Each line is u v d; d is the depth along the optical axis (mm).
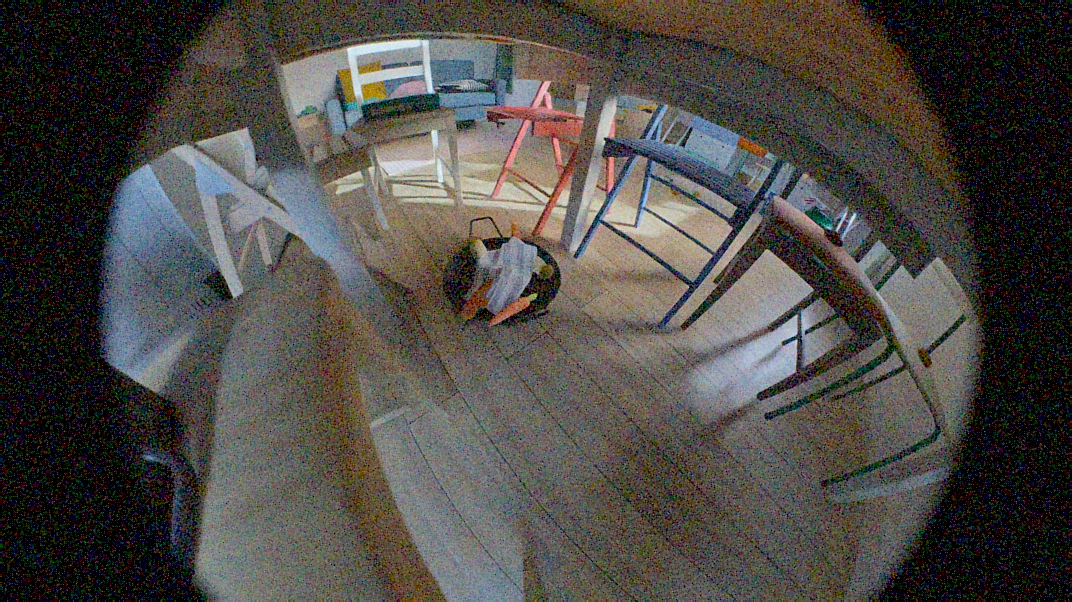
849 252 1175
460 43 1746
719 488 393
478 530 329
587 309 703
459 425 455
